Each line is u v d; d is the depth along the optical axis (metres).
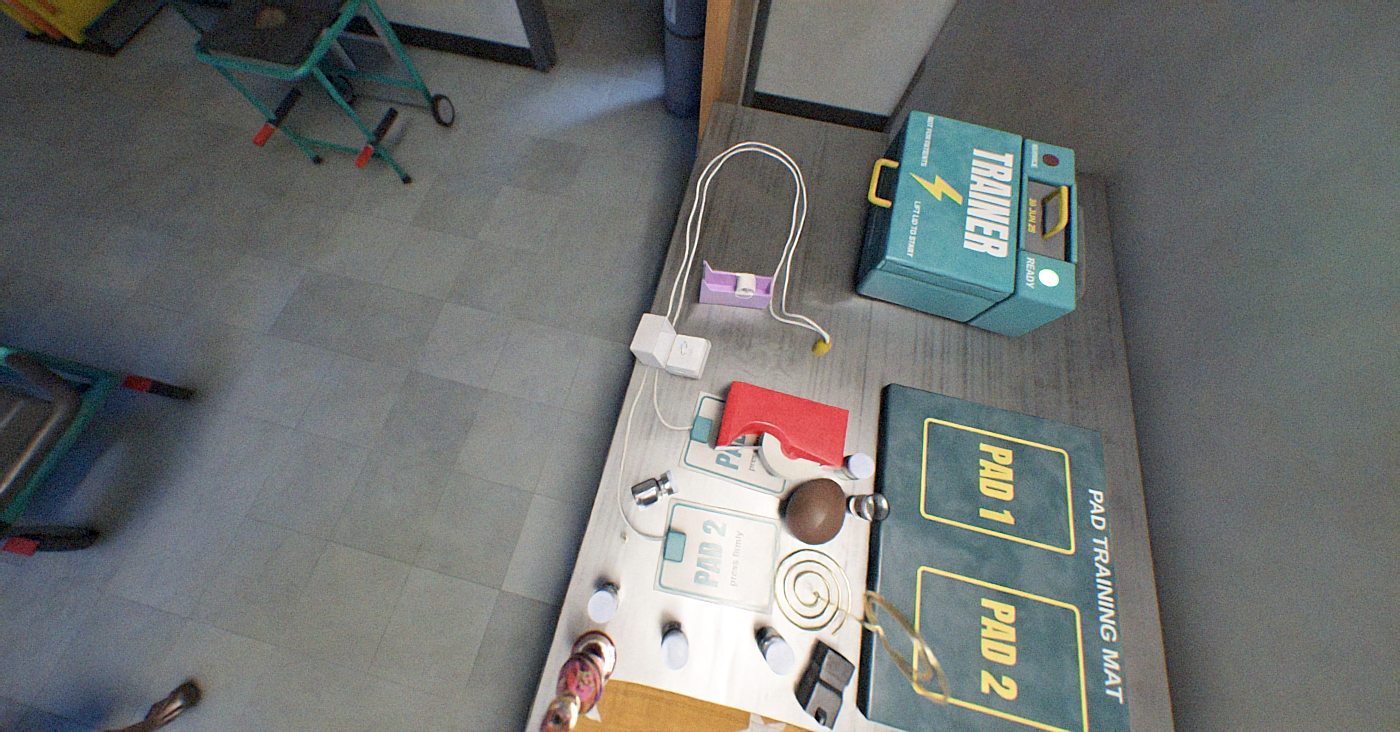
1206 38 0.520
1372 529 0.312
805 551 0.436
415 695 1.132
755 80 1.732
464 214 1.668
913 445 0.460
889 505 0.438
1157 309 0.502
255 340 1.474
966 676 0.388
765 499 0.457
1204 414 0.431
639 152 1.789
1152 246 0.526
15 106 1.830
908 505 0.438
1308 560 0.339
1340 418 0.340
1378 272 0.338
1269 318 0.398
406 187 1.710
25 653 1.153
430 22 1.857
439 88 1.901
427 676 1.147
